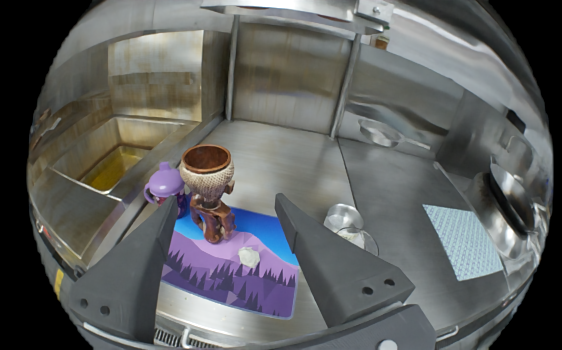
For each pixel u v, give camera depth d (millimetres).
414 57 776
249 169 618
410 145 934
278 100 867
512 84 664
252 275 343
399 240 469
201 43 523
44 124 445
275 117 917
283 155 720
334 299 63
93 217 275
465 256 428
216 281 318
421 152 948
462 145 890
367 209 553
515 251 429
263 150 726
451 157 942
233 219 383
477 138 847
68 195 285
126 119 641
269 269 359
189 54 543
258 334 258
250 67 787
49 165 322
